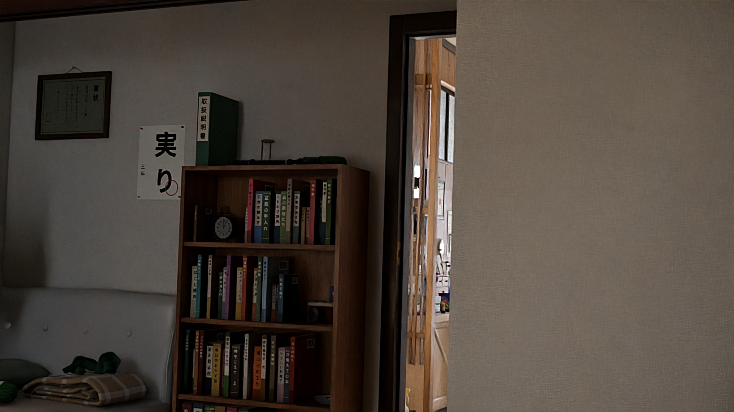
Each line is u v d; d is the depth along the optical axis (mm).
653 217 1671
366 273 3910
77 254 4493
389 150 3904
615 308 1686
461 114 1818
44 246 4571
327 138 4029
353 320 3793
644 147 1684
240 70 4213
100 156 4477
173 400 3912
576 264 1717
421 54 6983
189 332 3950
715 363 1617
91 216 4475
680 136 1662
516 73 1781
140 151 4390
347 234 3736
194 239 3936
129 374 3897
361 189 3858
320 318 3799
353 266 3790
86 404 3691
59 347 4198
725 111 1636
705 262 1633
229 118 4101
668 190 1664
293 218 3817
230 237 4000
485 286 1779
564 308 1720
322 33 4069
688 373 1632
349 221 3752
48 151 4598
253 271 3907
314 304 3846
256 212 3884
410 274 5663
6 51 4672
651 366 1656
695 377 1628
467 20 1825
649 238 1671
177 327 3926
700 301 1632
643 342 1664
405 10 3928
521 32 1783
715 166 1636
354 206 3796
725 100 1637
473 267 1790
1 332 4352
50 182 4581
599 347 1692
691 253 1643
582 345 1704
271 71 4153
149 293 4324
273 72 4149
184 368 3947
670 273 1654
